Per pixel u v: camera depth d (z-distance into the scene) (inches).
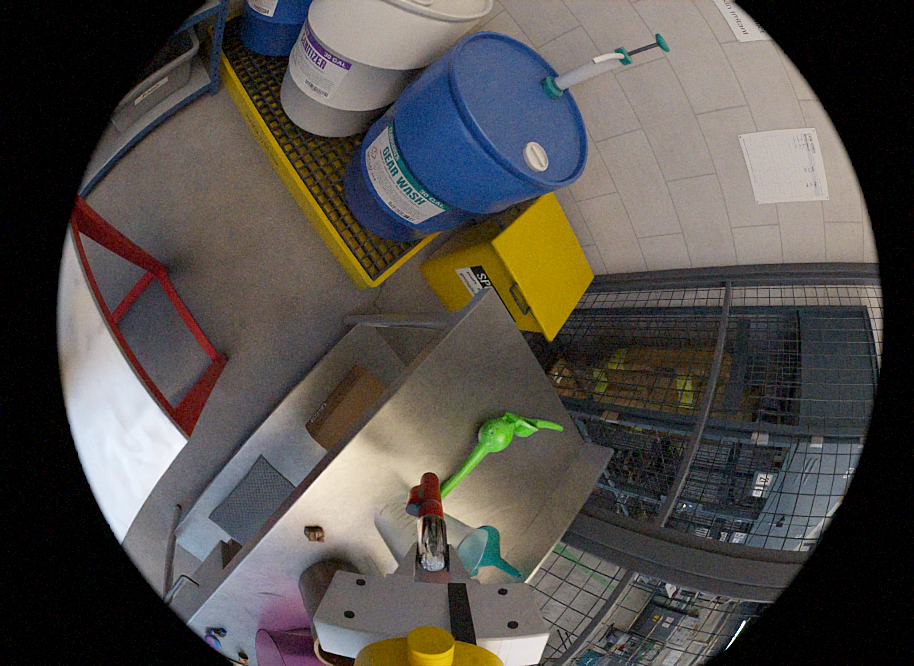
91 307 7.18
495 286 47.48
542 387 27.00
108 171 21.95
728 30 15.17
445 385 21.32
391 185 35.22
